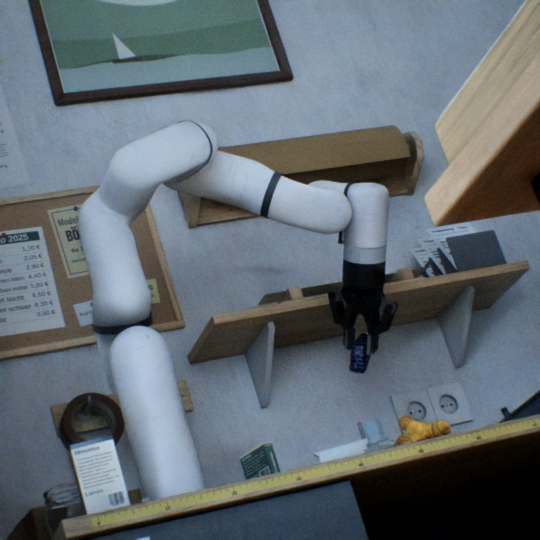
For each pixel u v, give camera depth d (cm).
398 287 270.7
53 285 272.1
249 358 276.0
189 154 235.7
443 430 219.8
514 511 264.4
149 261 279.9
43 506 232.2
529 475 257.6
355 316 259.8
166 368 224.6
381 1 325.2
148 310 233.1
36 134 286.1
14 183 279.7
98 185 283.3
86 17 300.3
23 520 235.4
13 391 262.3
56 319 269.4
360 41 318.6
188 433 222.5
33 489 255.7
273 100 305.4
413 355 288.7
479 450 222.8
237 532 204.4
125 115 293.7
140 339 224.3
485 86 90.2
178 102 298.6
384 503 240.8
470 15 330.8
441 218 95.2
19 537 238.1
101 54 297.5
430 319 293.4
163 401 221.9
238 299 283.1
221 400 273.0
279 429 273.8
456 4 331.0
